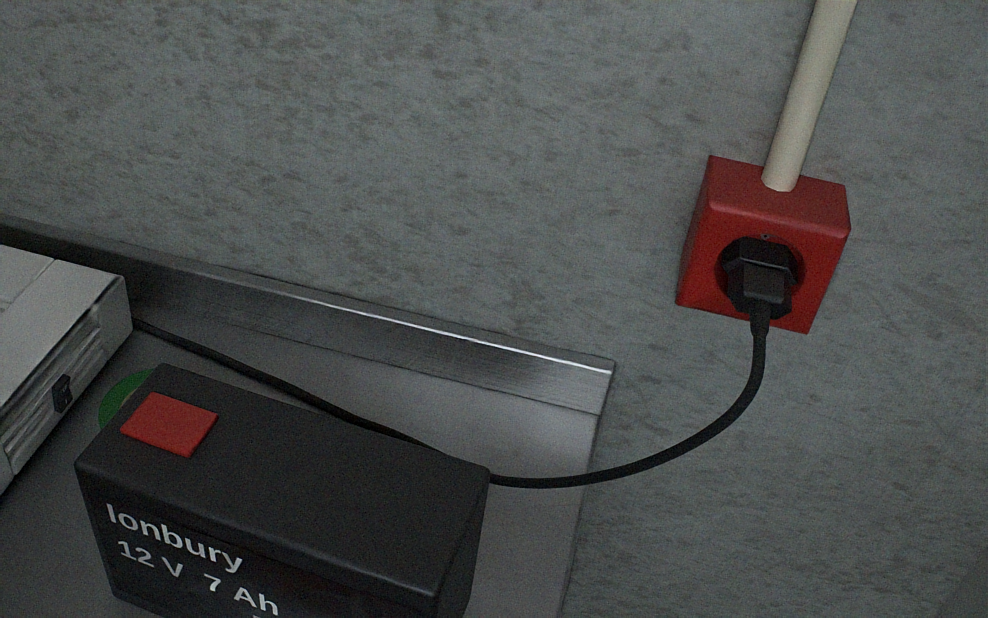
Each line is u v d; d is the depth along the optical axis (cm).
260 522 33.0
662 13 39.3
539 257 48.4
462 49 42.5
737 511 56.2
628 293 48.4
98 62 47.5
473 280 50.3
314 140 47.3
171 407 36.4
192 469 34.5
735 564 59.2
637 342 50.2
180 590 37.0
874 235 43.1
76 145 51.2
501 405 52.2
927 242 42.6
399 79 44.1
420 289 51.5
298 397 50.7
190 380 38.2
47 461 45.3
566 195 45.8
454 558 33.0
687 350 49.7
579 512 46.9
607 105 42.5
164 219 52.9
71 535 42.0
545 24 40.8
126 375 50.7
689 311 48.2
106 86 48.3
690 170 43.4
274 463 35.3
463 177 46.6
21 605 38.7
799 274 41.6
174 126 48.8
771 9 38.1
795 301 41.3
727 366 49.8
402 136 46.0
